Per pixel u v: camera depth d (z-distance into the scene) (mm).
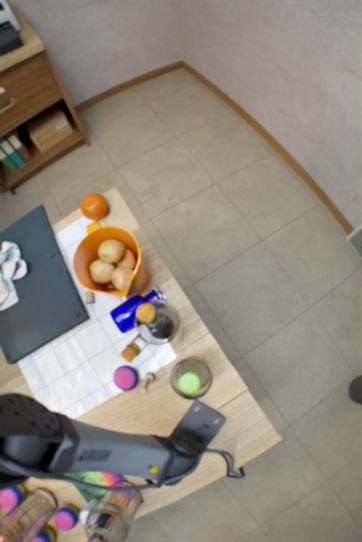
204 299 1460
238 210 1598
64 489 471
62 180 1677
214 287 1477
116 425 519
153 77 1945
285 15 898
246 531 1103
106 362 554
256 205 1605
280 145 1638
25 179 1668
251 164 1686
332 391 1318
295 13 855
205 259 1518
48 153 1619
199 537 1097
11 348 528
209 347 564
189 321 578
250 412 526
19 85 1042
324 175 1457
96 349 561
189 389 352
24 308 550
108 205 653
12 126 1222
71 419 287
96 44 1404
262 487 1181
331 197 1515
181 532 1106
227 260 1516
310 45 916
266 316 1433
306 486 1170
